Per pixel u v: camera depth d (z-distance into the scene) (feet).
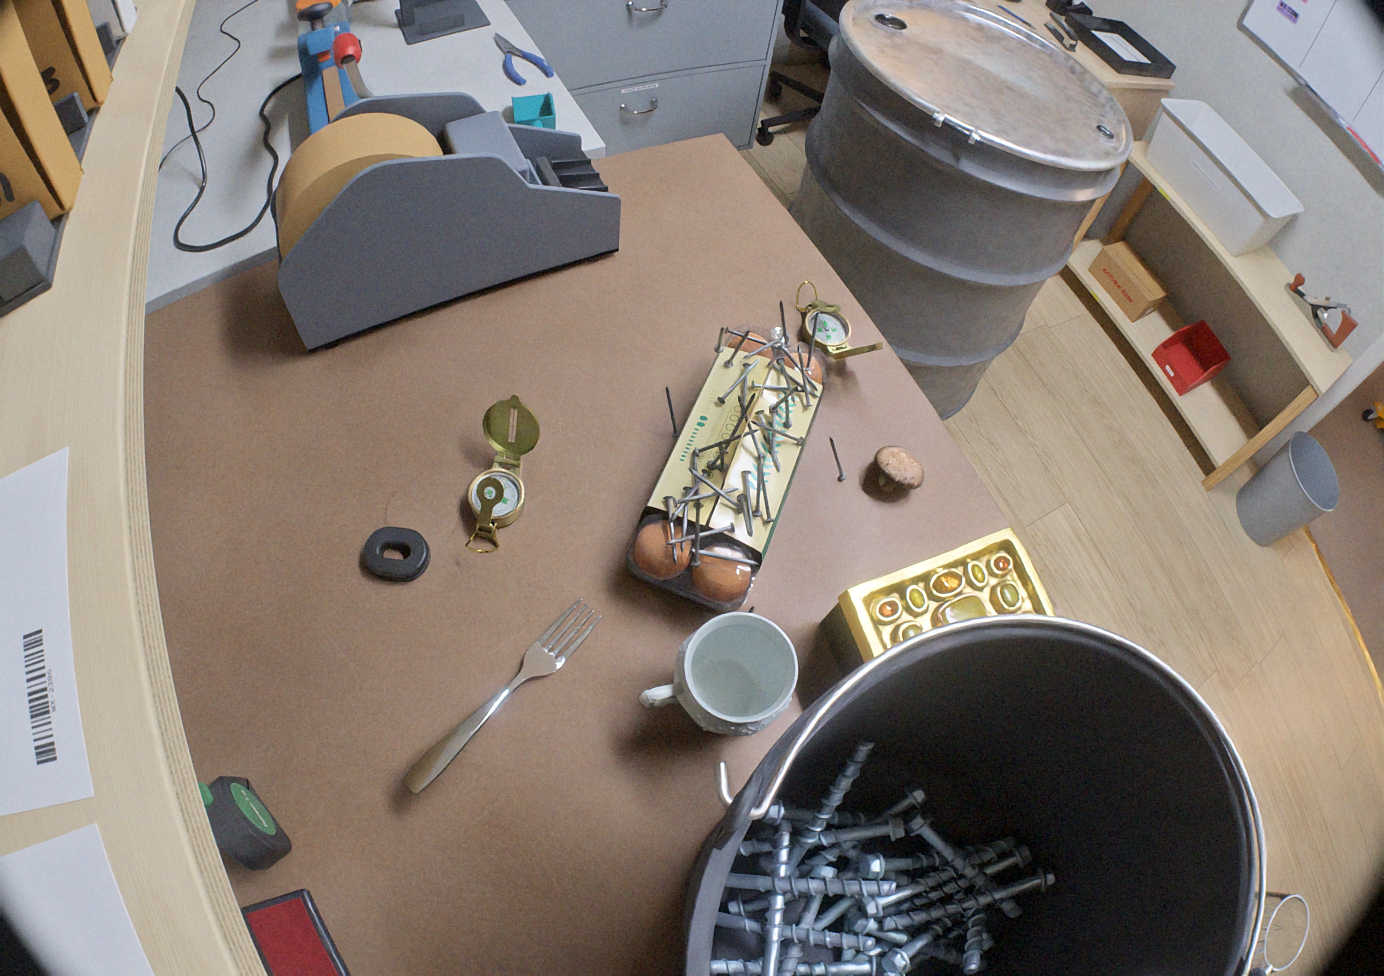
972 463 5.777
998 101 3.770
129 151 0.775
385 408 2.071
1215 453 5.767
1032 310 6.767
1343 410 6.941
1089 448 6.001
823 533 2.017
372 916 1.388
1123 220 6.822
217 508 1.849
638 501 2.010
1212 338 6.127
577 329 2.276
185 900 0.381
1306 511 4.962
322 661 1.689
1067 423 6.108
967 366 5.215
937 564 1.721
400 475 1.972
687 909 1.230
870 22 4.068
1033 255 4.146
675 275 2.427
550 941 1.422
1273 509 5.314
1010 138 3.564
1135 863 1.072
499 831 1.545
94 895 0.357
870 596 1.671
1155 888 0.992
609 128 6.445
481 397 2.121
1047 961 1.185
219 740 1.535
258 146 2.650
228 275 2.338
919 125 3.614
